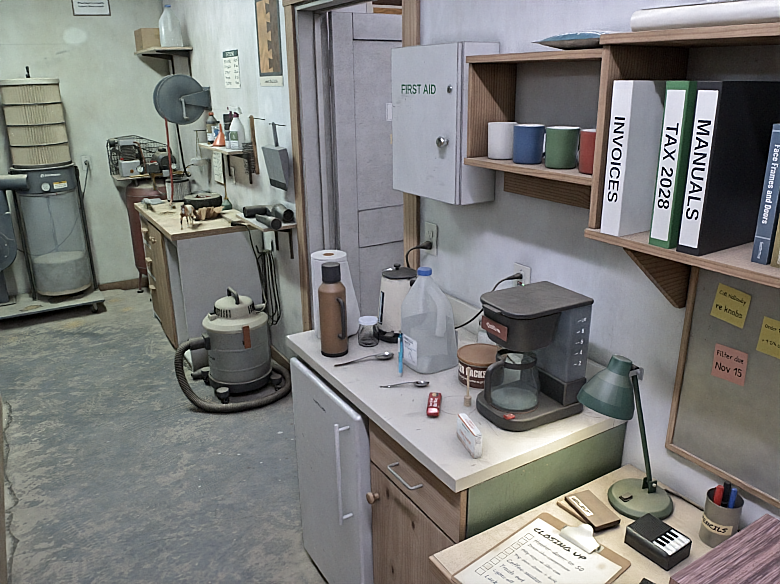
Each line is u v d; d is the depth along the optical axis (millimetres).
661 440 1548
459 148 1815
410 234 2359
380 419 1614
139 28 5005
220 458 3019
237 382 3524
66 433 3243
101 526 2550
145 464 2974
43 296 4986
